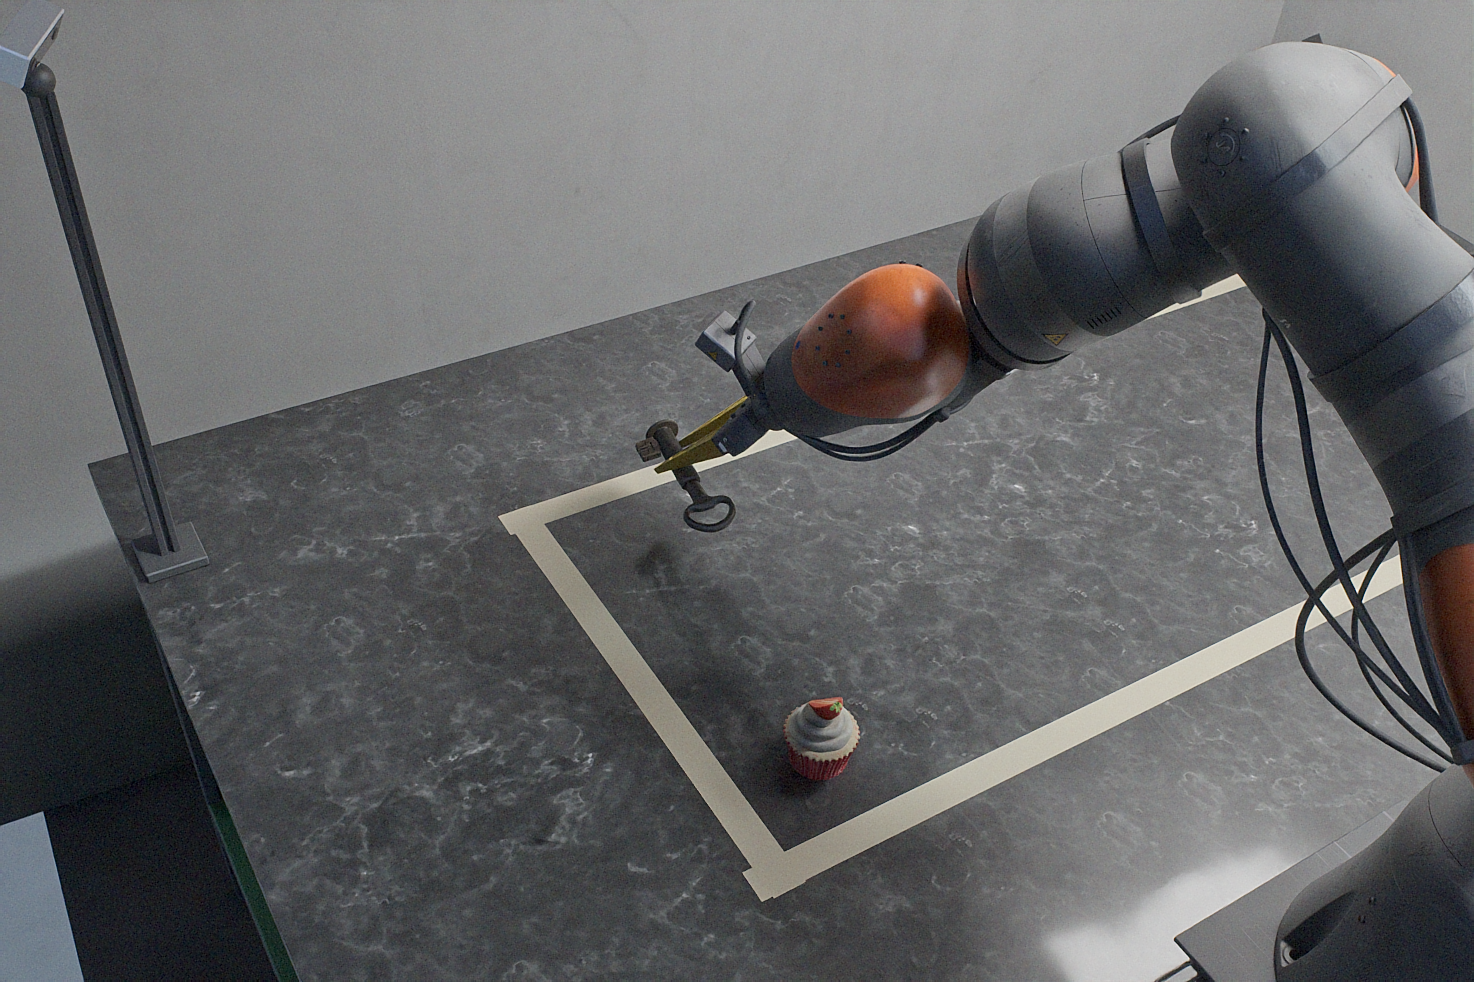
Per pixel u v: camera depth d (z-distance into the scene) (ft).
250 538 4.860
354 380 6.337
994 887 4.048
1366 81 3.048
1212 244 3.119
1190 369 5.979
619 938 3.847
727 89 6.351
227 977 6.454
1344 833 4.274
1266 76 2.966
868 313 3.940
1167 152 3.493
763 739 4.377
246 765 4.176
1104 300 3.515
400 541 4.900
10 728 6.594
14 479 5.826
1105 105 7.590
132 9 4.938
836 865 4.063
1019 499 5.293
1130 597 4.951
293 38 5.278
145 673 6.787
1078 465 5.463
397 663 4.500
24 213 5.186
